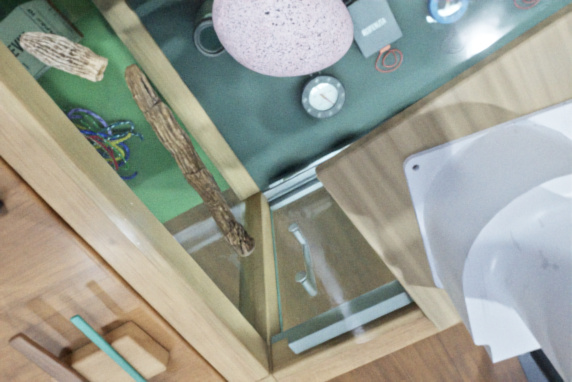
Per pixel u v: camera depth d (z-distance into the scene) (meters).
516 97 0.302
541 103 0.306
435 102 0.299
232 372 0.430
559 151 0.269
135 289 0.372
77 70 0.267
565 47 0.288
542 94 0.303
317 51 0.237
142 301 0.380
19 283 0.357
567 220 0.247
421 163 0.315
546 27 0.282
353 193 0.328
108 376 0.388
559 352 0.219
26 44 0.261
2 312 0.369
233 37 0.231
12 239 0.337
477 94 0.299
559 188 0.250
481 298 0.286
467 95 0.299
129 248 0.351
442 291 0.383
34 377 0.409
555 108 0.304
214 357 0.418
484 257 0.269
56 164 0.312
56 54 0.260
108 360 0.378
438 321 0.400
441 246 0.306
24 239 0.337
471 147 0.305
